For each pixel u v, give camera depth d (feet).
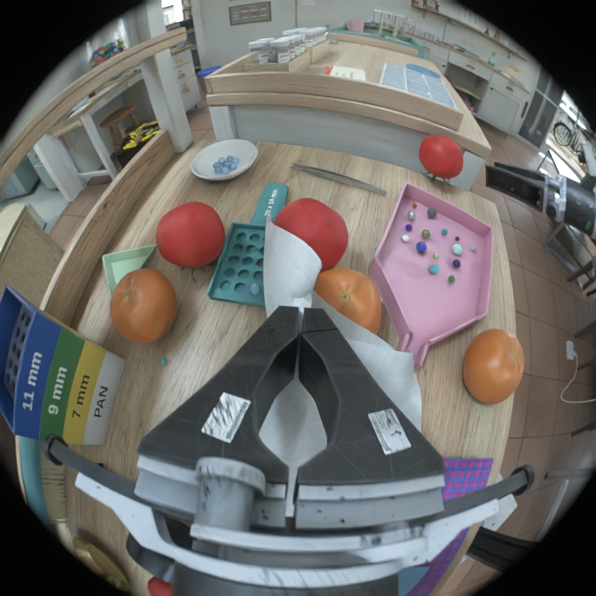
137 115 5.417
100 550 0.337
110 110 4.500
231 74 0.888
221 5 4.421
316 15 4.998
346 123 1.080
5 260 1.706
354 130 1.106
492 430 0.593
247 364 0.292
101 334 0.725
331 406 0.285
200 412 0.231
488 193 4.733
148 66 0.601
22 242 2.016
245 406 0.243
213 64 7.721
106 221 0.821
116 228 0.893
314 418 0.595
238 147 1.014
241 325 0.742
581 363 3.018
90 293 0.788
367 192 0.951
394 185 0.974
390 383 0.590
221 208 0.921
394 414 0.242
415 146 1.072
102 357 0.576
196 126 5.746
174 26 5.851
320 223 0.601
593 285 3.818
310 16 5.085
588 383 2.793
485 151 0.879
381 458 0.202
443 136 0.832
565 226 3.883
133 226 0.907
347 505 0.171
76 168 4.521
